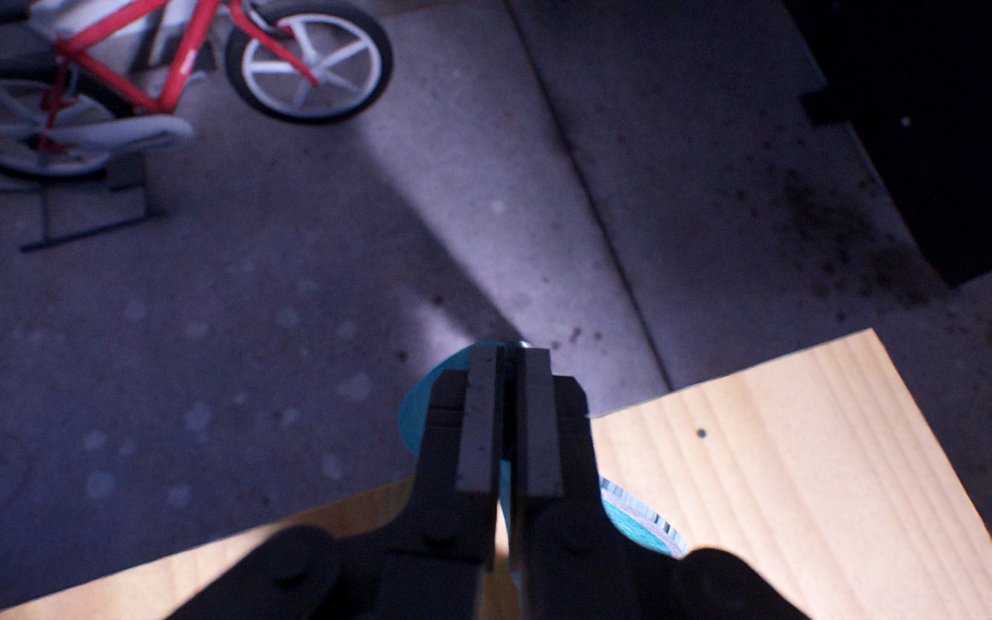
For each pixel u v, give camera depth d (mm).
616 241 1431
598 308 1365
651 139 1545
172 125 1297
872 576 386
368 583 71
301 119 1473
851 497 404
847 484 407
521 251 1414
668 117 1572
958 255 1303
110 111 1265
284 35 1624
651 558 76
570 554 71
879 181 1504
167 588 373
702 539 391
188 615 62
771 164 1525
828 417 424
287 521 389
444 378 105
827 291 1396
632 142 1539
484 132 1539
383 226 1430
